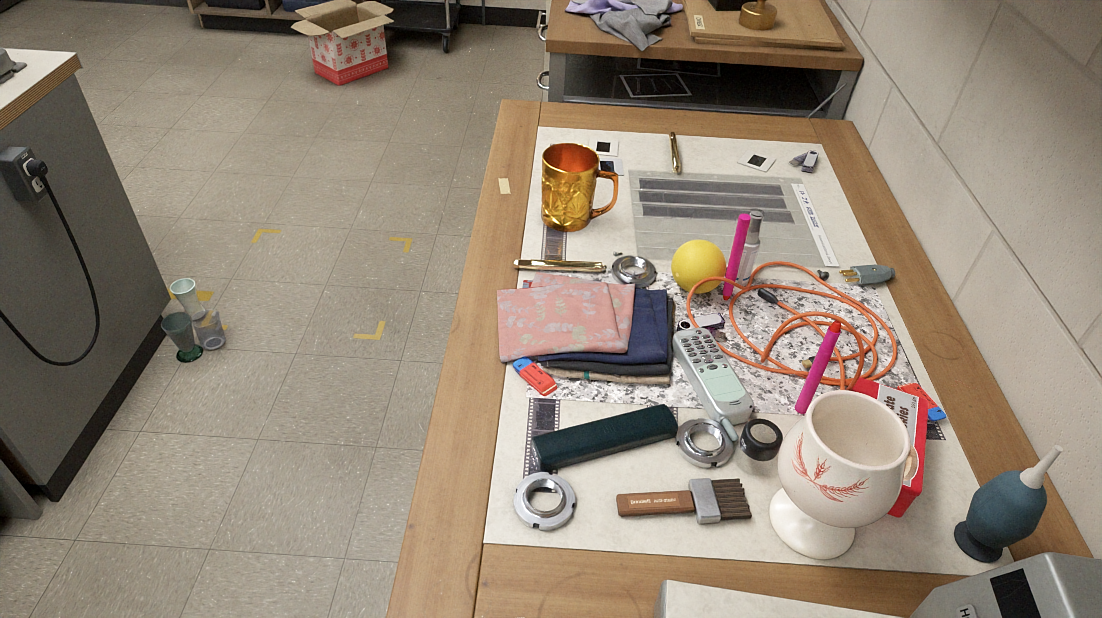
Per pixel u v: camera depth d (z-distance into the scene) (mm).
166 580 1534
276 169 2757
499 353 831
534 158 1170
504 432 753
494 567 641
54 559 1559
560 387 802
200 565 1562
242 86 3263
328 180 2715
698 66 1527
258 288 2243
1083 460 701
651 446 748
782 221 1065
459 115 3143
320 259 2362
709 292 935
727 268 890
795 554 663
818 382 755
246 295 2216
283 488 1714
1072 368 724
